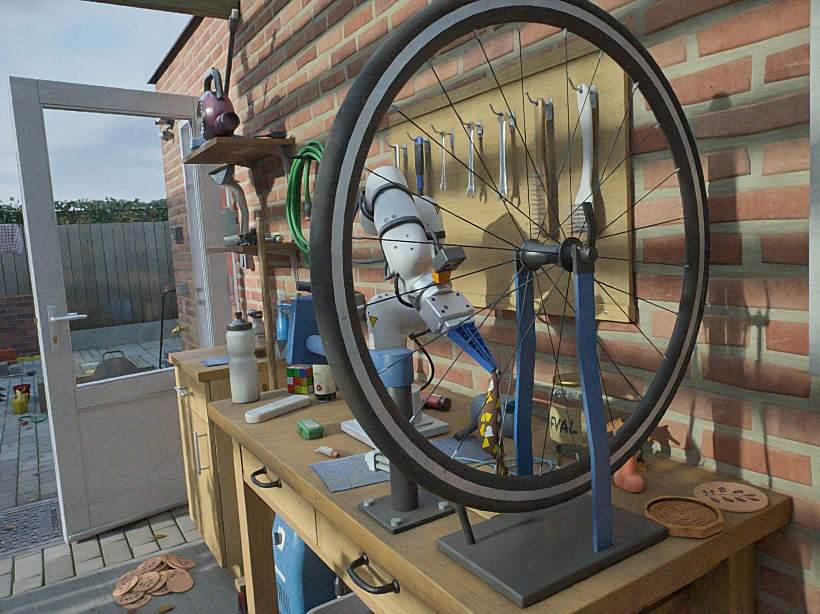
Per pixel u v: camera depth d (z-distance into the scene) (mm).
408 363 900
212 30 3136
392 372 893
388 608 961
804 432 890
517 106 1291
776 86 873
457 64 1480
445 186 1480
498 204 1375
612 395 1184
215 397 2285
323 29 2065
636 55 837
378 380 652
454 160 1496
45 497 3412
